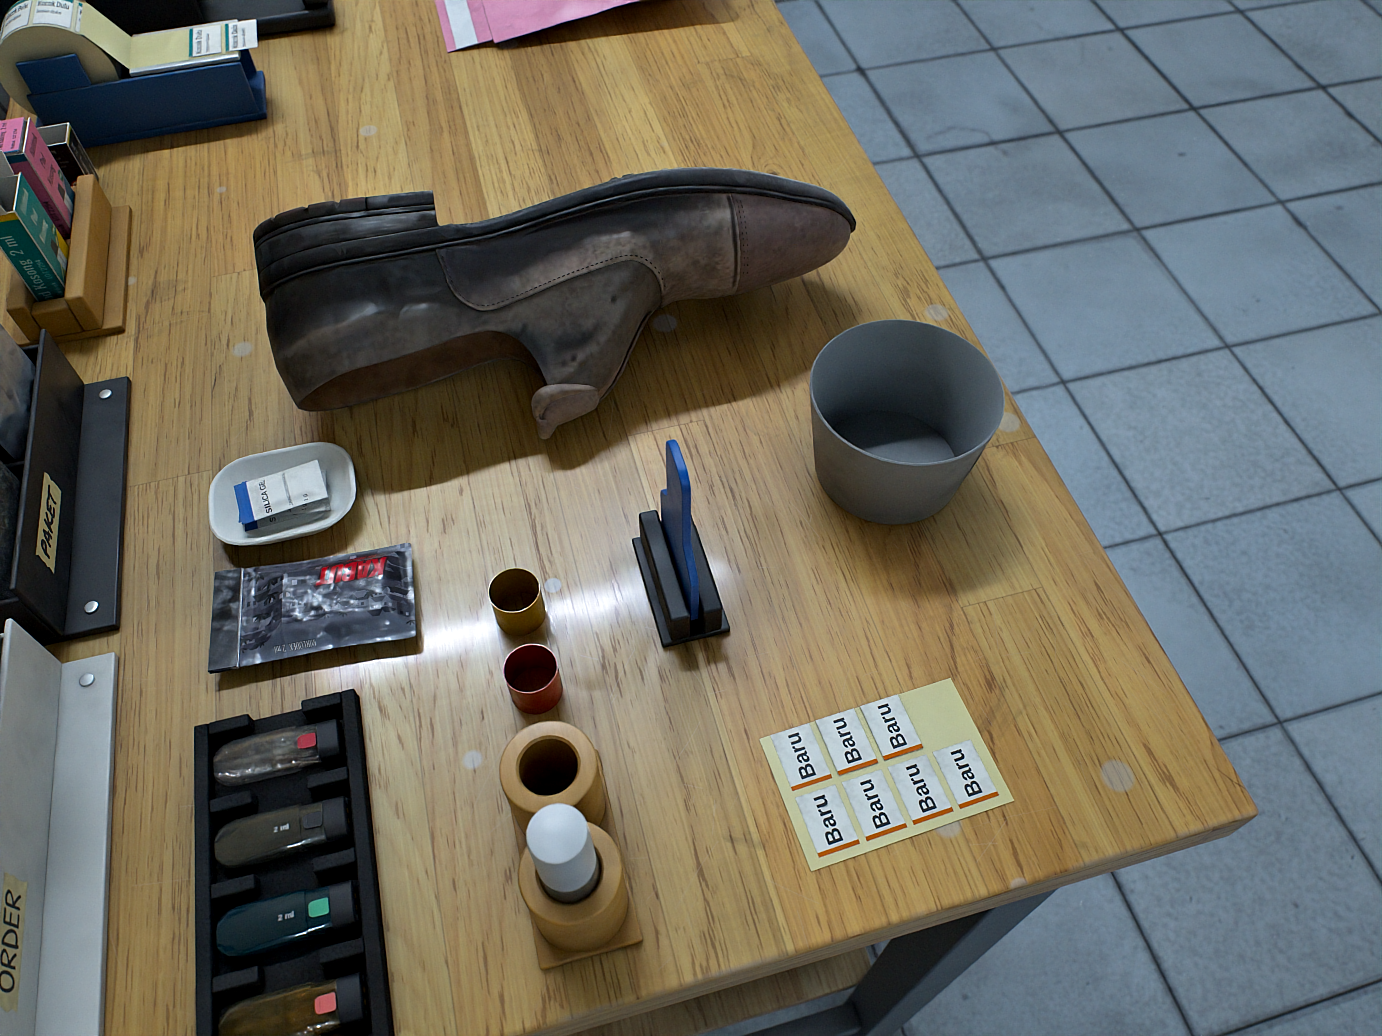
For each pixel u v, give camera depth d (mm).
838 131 681
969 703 448
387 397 548
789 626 470
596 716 444
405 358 552
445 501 509
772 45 740
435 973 385
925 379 517
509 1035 374
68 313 557
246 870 406
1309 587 1408
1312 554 1439
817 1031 951
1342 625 1374
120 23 711
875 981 861
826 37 2182
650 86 710
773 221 512
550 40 743
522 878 358
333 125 685
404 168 659
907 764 431
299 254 480
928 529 500
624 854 411
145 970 385
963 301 1726
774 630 468
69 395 524
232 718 434
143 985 382
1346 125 2010
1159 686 452
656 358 564
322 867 399
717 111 694
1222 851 1203
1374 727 1291
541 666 457
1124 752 435
